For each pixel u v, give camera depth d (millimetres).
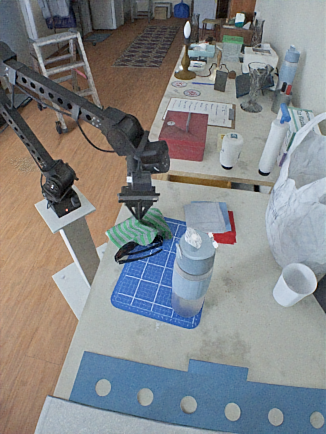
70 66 2205
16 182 2003
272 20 1934
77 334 568
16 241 1642
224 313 602
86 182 2002
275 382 505
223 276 663
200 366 516
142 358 538
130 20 5519
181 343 559
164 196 846
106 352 545
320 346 548
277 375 514
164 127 953
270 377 512
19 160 2184
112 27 4846
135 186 550
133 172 566
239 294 632
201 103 1247
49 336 1271
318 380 503
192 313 570
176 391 494
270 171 893
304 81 1171
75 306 1364
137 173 547
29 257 1567
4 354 1203
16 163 2158
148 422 456
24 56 3558
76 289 1426
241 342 559
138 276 658
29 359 1195
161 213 777
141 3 5804
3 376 1137
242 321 589
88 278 1310
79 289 1426
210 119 1150
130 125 602
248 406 474
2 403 1060
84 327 578
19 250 1599
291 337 564
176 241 727
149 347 553
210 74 1487
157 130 1097
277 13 1777
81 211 972
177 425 454
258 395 486
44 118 2638
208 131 1095
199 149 918
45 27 3499
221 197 844
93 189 1952
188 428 450
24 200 1877
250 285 647
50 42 2045
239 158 977
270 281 654
